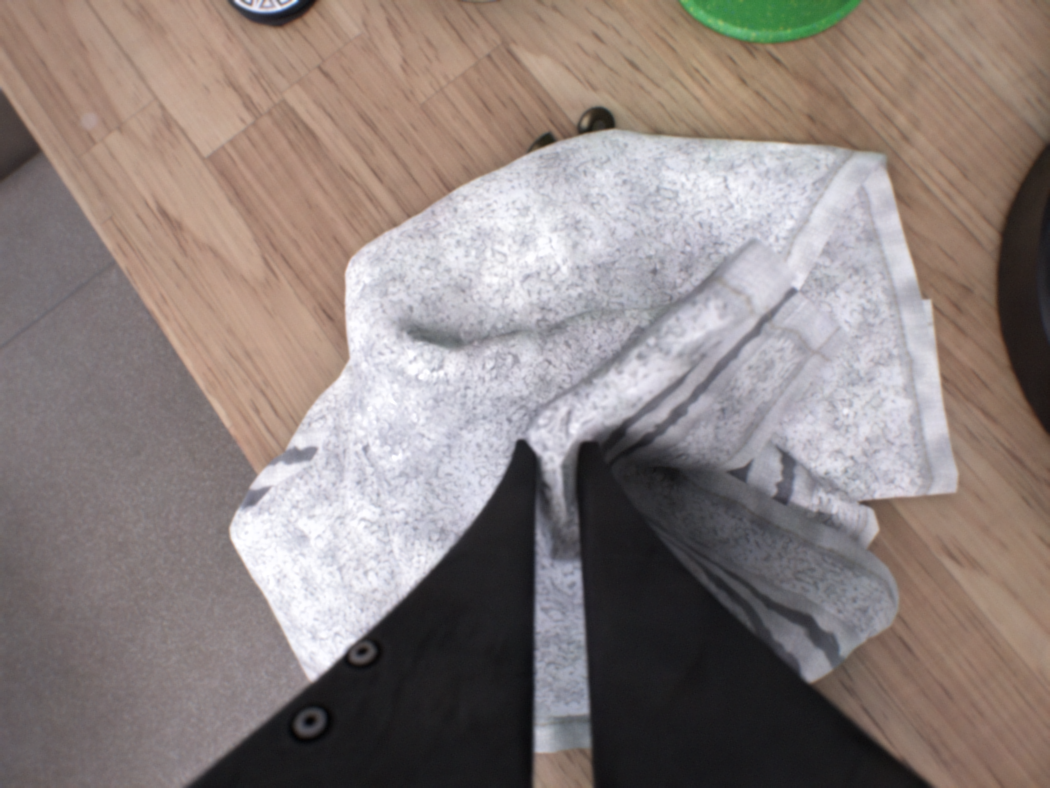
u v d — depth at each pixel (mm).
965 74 245
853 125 246
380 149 263
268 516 230
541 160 226
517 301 214
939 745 219
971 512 227
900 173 243
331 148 265
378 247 211
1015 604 222
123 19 281
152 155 272
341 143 265
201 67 275
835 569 190
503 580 93
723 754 70
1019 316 222
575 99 258
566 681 162
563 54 261
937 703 221
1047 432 226
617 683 79
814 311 164
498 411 195
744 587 175
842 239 237
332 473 228
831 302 231
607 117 247
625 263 217
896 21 249
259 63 273
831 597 182
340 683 77
